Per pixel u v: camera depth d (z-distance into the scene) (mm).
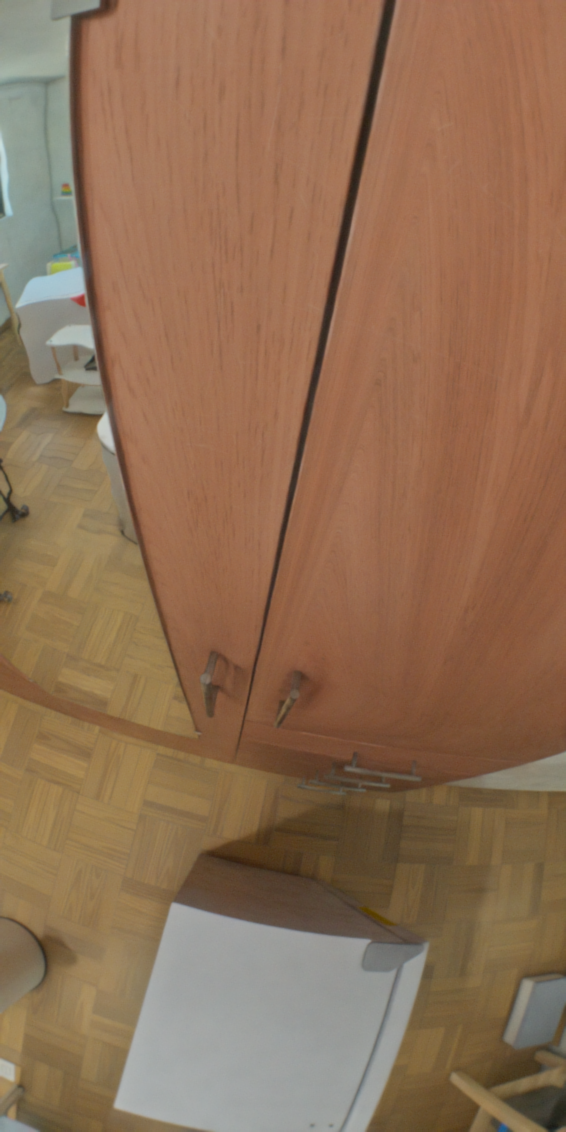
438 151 80
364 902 1190
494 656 336
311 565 278
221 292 139
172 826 1290
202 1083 335
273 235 117
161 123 84
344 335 146
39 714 1434
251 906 638
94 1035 788
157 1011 414
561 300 108
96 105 76
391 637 341
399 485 204
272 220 113
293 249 121
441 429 171
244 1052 383
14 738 1367
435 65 55
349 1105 312
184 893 611
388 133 79
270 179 100
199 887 696
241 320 148
